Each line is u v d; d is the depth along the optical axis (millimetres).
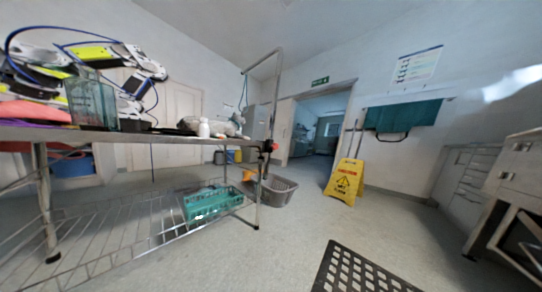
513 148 506
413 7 1196
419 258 598
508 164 521
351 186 1114
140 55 413
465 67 1023
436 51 1122
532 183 432
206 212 559
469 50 1007
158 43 1532
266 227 740
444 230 829
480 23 968
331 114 5529
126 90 415
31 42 1003
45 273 433
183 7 1343
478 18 973
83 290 395
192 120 451
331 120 5784
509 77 896
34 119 303
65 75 354
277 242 635
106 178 1167
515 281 519
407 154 1277
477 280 512
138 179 1355
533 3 832
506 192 499
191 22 1515
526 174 454
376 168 1462
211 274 466
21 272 431
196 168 1985
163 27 1534
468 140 1025
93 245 550
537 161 435
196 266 491
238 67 2397
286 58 2046
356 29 1459
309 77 2030
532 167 444
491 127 953
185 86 1835
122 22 1304
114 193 1017
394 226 835
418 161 1226
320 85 1905
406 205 1167
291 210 945
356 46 1552
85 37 1169
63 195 935
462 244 711
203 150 2231
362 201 1189
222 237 643
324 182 1709
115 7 1253
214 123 553
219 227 713
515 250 565
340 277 484
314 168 2654
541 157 428
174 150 1909
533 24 835
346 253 598
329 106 4413
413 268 545
